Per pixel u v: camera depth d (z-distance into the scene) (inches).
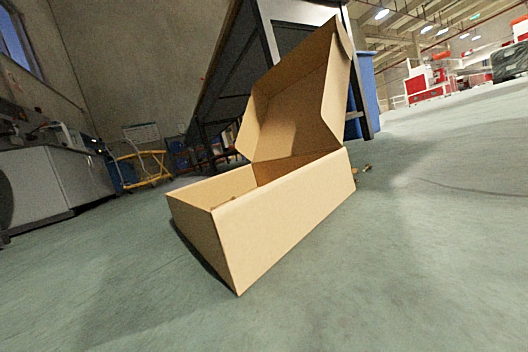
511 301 4.30
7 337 8.42
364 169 17.79
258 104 26.62
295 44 38.34
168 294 8.14
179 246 12.98
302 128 18.59
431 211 8.58
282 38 34.68
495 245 5.86
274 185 8.55
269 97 27.77
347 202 12.16
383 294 5.34
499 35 665.72
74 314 8.67
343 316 5.06
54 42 155.19
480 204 8.06
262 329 5.35
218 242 6.86
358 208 10.91
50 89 122.65
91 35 186.33
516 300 4.29
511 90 60.25
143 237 17.52
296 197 9.45
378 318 4.76
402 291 5.27
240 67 41.43
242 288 6.94
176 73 225.04
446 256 5.98
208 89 59.04
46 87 118.46
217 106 66.37
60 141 100.83
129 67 201.08
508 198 7.92
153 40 214.38
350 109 47.82
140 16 209.09
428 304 4.74
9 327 9.16
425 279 5.42
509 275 4.87
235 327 5.66
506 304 4.27
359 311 5.07
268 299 6.33
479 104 46.81
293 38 35.80
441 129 28.09
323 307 5.48
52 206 60.61
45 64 127.21
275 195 8.52
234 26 33.97
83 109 164.63
